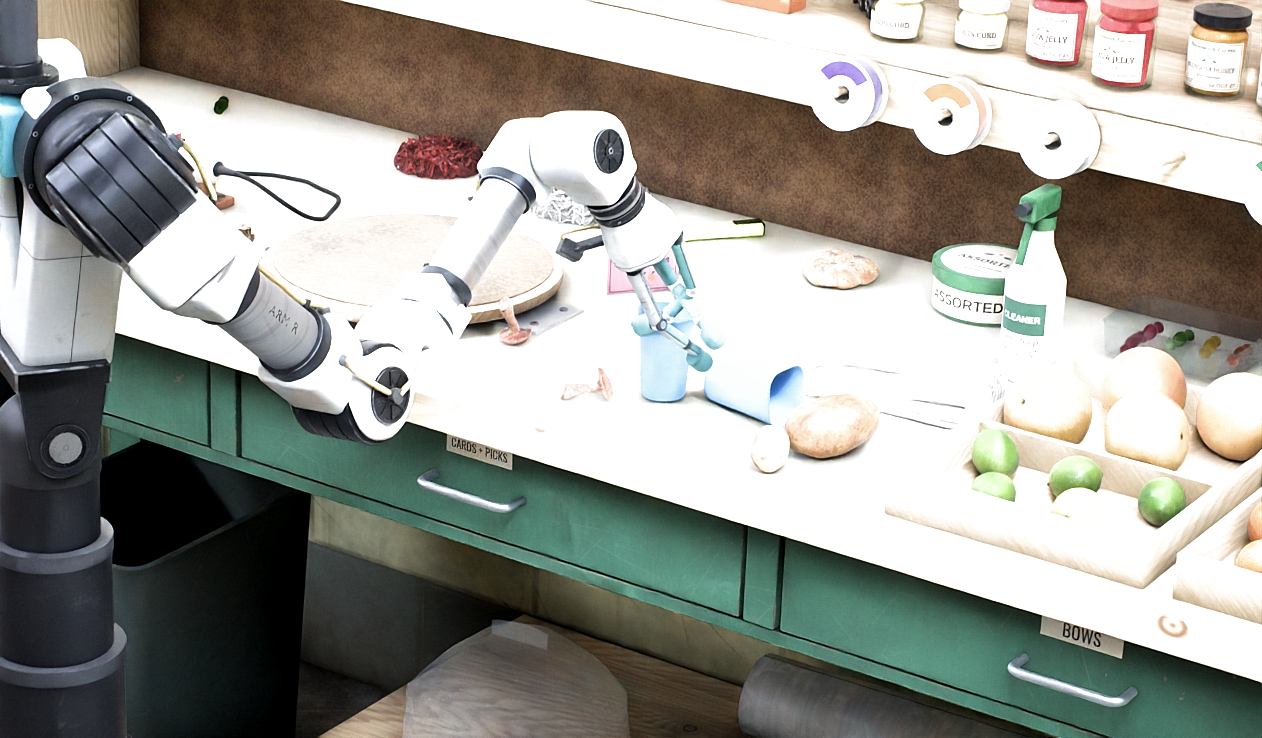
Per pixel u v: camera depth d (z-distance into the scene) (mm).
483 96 4269
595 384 3475
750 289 3833
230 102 4459
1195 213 3727
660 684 4287
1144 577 3080
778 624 3358
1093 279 3829
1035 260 3531
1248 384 3345
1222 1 3626
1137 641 3060
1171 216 3746
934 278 3783
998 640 3199
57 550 3060
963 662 3230
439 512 3572
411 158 4189
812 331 3709
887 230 3972
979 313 3738
